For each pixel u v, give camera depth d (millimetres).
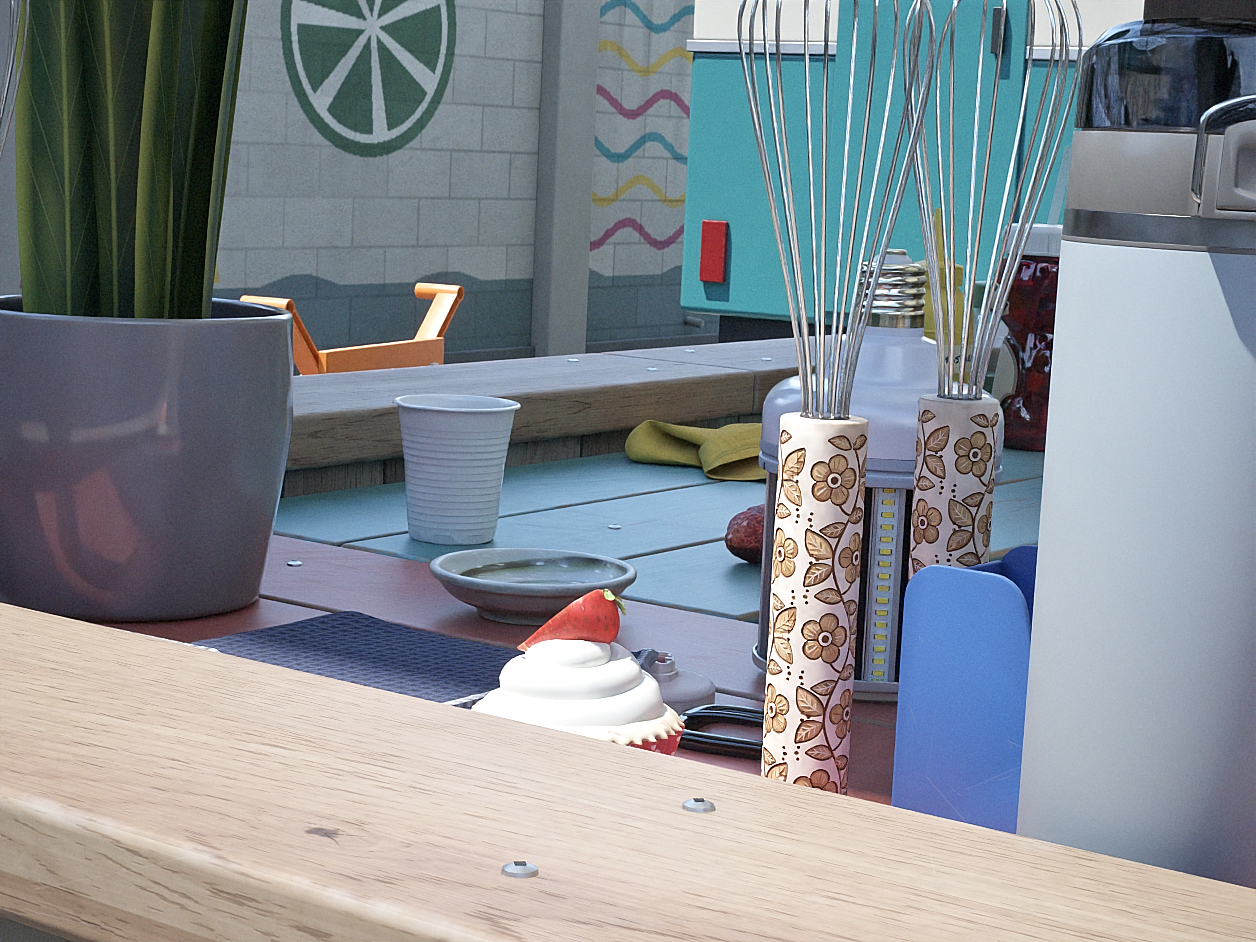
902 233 8047
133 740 656
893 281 961
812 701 745
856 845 589
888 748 886
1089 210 601
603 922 522
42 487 1023
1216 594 589
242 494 1052
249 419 1045
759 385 1828
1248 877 600
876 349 958
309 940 541
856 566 747
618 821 600
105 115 1042
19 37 1037
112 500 1021
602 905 534
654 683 758
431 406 1318
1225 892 565
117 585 1033
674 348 1983
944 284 1785
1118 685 600
